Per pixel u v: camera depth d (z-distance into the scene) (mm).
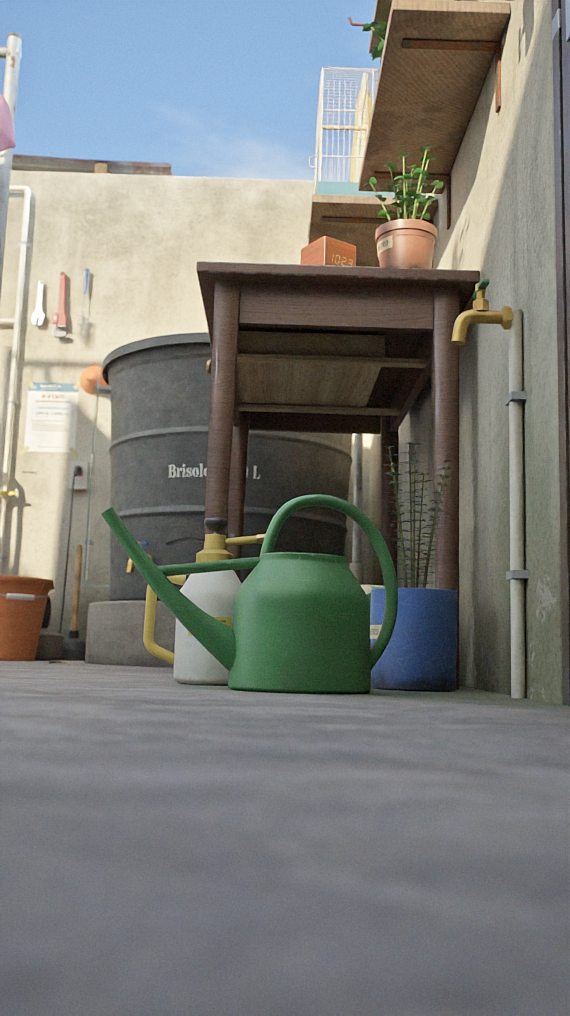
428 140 2083
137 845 286
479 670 1757
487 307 1517
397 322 1856
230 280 1860
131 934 197
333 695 1329
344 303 1861
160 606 2873
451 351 1842
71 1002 159
